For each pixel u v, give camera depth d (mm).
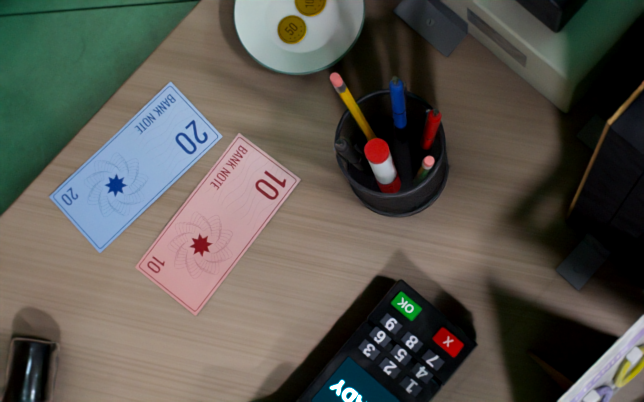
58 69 2022
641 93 655
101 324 1018
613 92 998
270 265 1009
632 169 692
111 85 2006
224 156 1028
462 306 984
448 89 1015
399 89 881
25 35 2039
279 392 991
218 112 1035
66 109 2009
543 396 965
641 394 957
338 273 1001
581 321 971
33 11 2044
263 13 1036
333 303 997
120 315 1017
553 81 940
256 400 992
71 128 2002
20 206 1043
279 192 1016
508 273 984
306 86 1030
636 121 653
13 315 1028
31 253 1035
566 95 945
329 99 1026
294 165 1020
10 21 2046
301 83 1031
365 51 1029
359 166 939
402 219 1002
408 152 1007
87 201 1035
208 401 997
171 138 1036
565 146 995
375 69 1025
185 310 1011
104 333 1016
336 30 1025
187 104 1039
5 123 2018
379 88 1022
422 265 994
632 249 874
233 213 1019
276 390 991
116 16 2025
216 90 1039
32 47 2034
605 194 795
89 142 1045
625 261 930
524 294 980
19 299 1030
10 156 2007
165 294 1015
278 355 996
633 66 995
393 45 1027
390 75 1023
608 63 970
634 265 916
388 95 1020
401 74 1022
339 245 1004
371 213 1006
